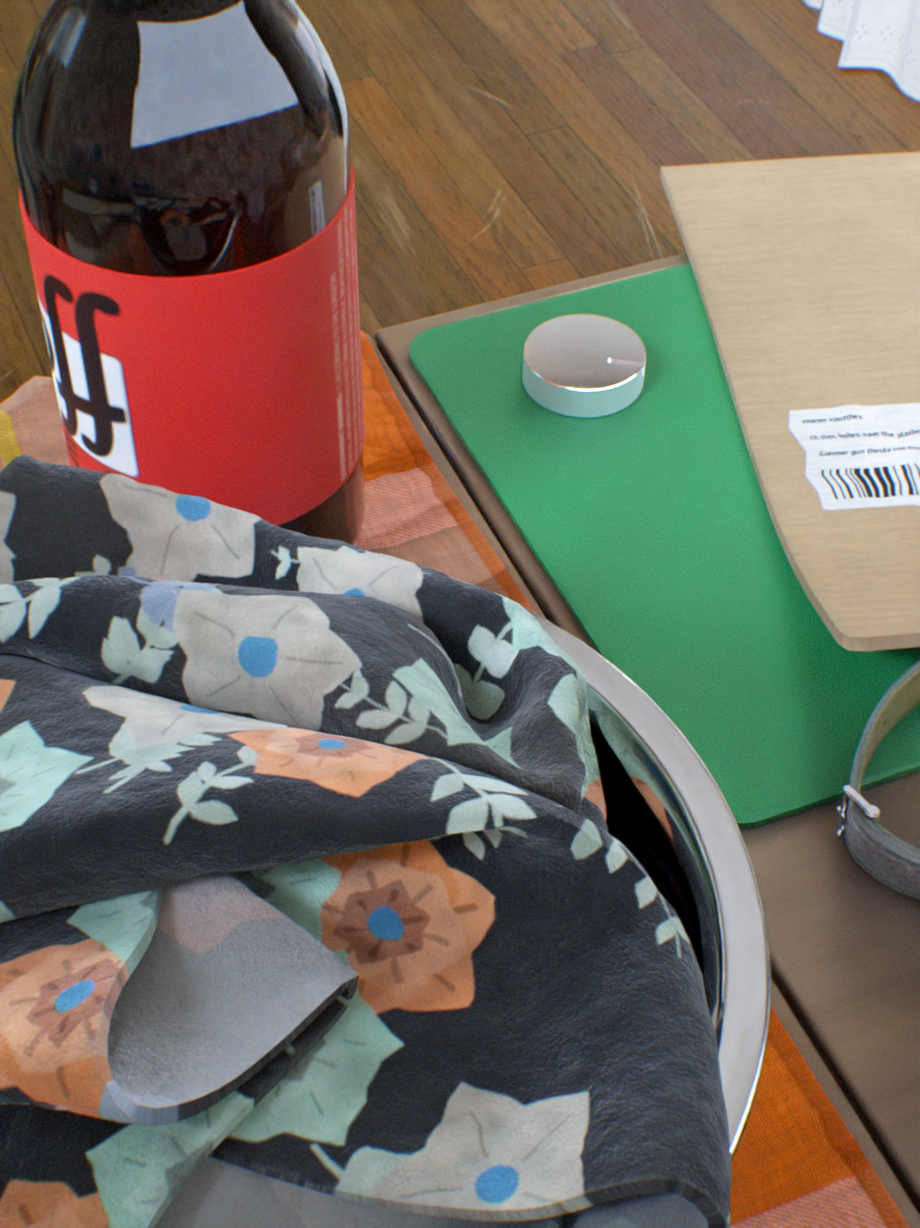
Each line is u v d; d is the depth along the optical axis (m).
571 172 2.161
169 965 0.350
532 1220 0.354
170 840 0.348
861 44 2.294
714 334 0.641
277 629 0.393
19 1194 0.330
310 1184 0.333
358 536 0.577
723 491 0.590
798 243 0.674
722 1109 0.330
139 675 0.401
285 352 0.490
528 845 0.364
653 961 0.354
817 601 0.531
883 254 0.670
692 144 2.203
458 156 2.182
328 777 0.358
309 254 0.476
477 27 2.386
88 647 0.400
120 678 0.403
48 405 0.612
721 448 0.604
